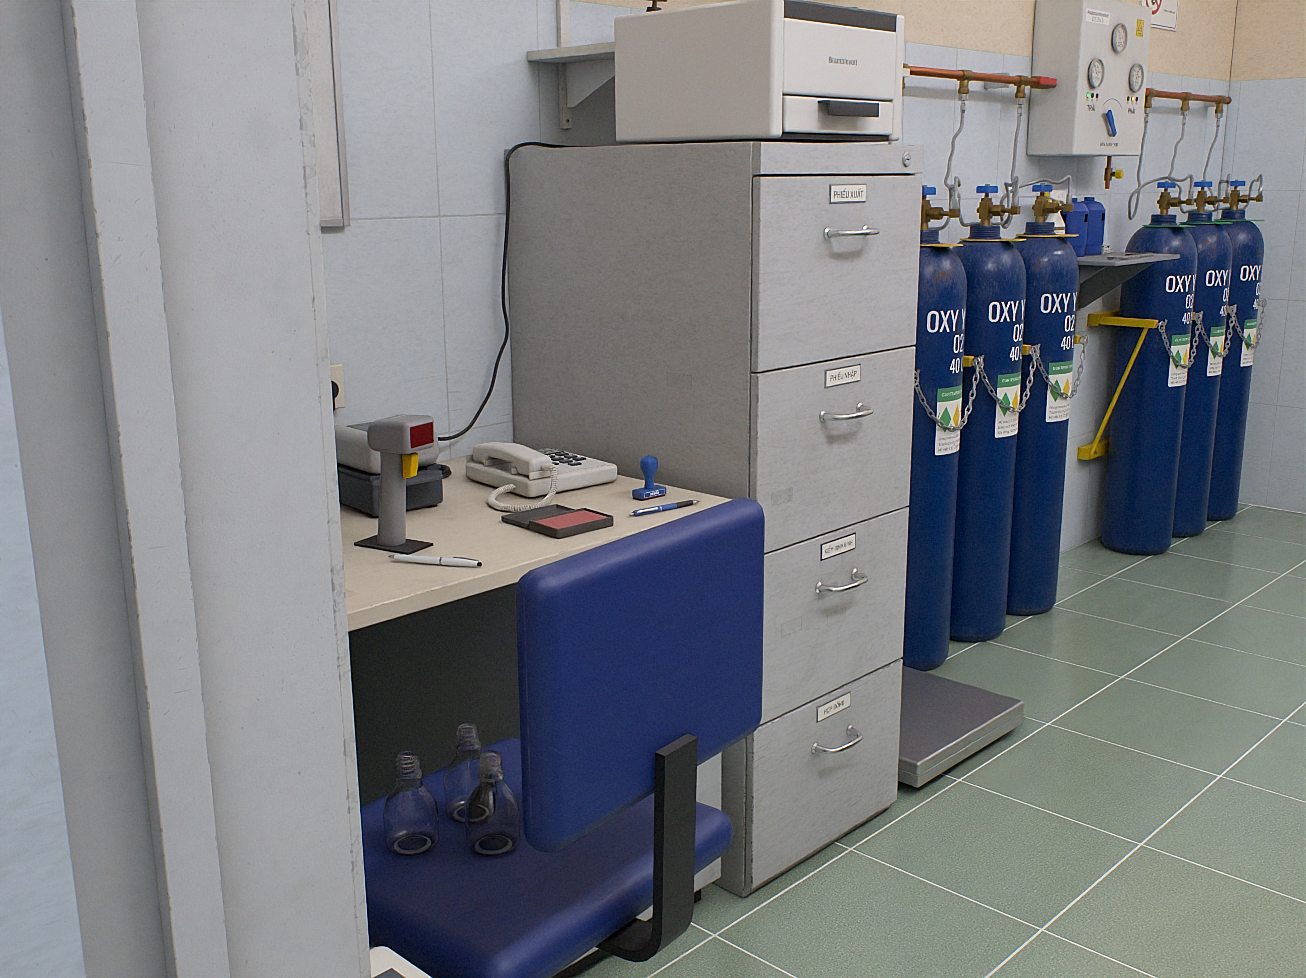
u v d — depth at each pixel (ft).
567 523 6.305
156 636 1.922
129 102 1.769
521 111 7.973
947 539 10.822
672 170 6.983
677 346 7.187
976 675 10.957
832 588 7.488
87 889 1.949
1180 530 14.978
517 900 4.781
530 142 7.903
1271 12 15.339
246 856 2.143
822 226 7.022
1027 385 11.497
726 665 4.868
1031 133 12.425
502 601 6.365
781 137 6.790
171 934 2.024
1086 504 14.763
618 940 4.923
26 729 1.683
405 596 5.375
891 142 10.467
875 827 8.417
